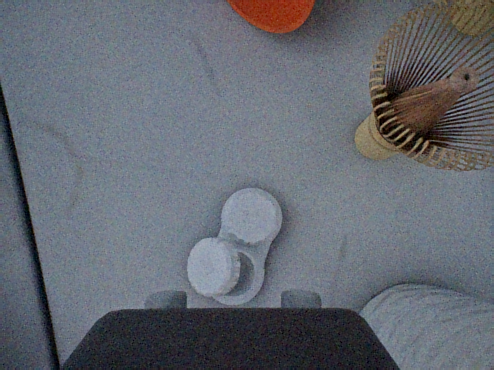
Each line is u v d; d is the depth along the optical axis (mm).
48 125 264
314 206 261
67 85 268
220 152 264
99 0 275
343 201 261
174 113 267
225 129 266
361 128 251
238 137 265
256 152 264
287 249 257
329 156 265
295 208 260
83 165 261
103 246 255
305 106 269
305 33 275
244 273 253
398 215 261
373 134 229
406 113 197
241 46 273
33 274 254
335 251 257
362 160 265
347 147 266
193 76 270
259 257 252
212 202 260
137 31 273
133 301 251
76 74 269
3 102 273
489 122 269
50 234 256
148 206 259
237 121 267
